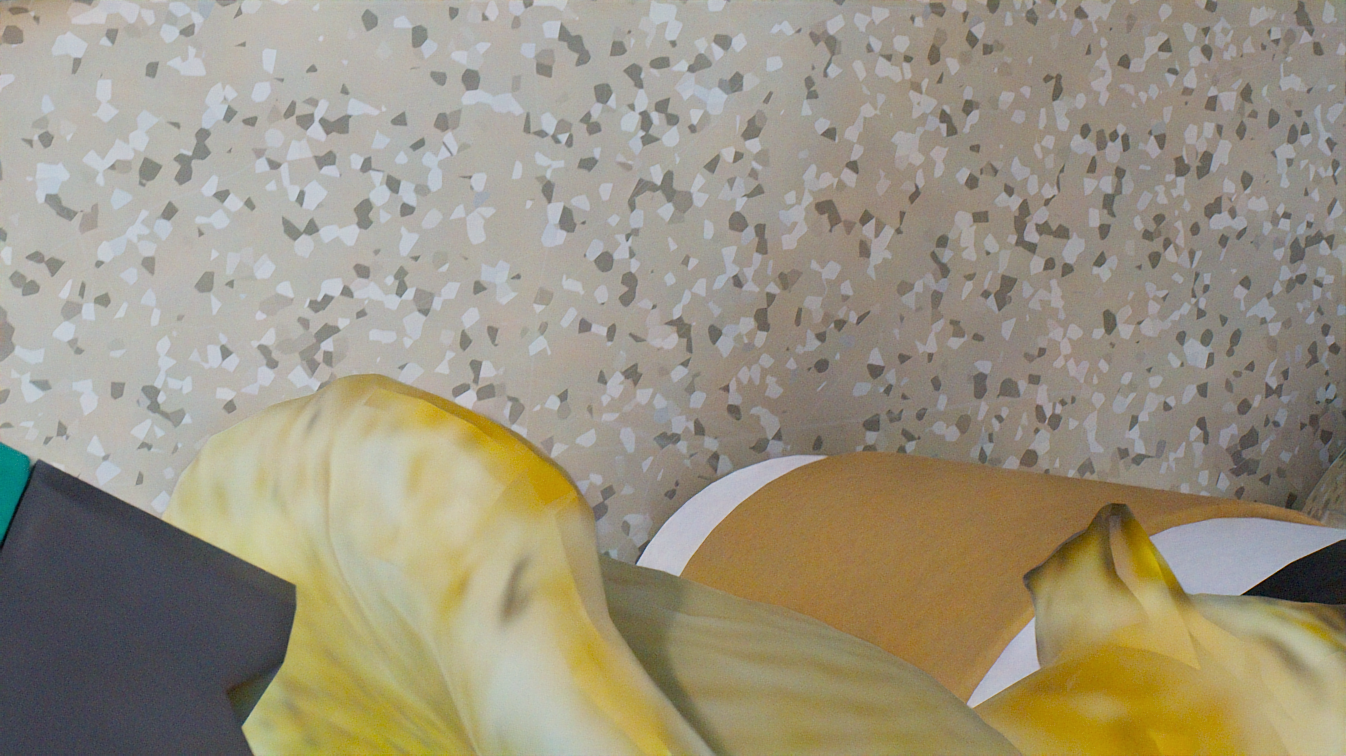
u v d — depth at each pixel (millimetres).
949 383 256
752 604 79
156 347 227
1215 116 266
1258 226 269
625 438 243
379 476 73
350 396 79
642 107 242
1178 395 266
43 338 224
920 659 180
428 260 236
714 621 73
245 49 229
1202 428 268
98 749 62
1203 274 267
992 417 258
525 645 62
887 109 252
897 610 188
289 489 82
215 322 229
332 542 77
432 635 69
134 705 64
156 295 227
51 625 65
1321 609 86
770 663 71
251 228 230
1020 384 259
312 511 80
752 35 246
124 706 64
